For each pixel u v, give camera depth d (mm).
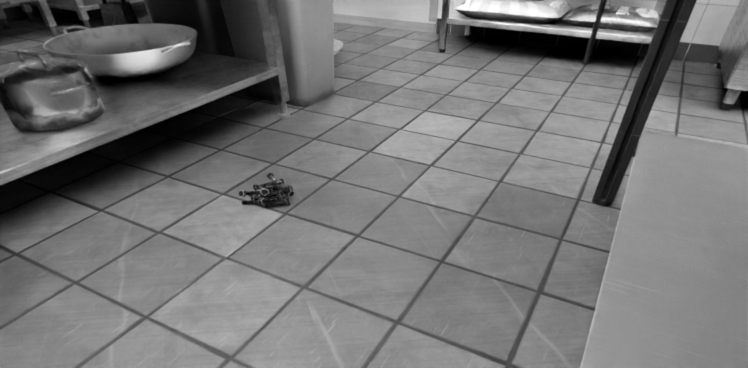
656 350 547
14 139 1078
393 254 1032
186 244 1063
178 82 1426
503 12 2230
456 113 1735
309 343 822
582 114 1725
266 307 896
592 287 942
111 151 1469
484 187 1276
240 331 846
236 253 1037
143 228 1116
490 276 973
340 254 1034
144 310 890
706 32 2212
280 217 1158
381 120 1679
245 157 1432
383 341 828
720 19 2159
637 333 568
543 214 1165
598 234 1095
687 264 678
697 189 857
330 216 1158
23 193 1253
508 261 1012
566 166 1380
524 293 928
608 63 2287
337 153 1454
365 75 2124
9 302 908
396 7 3561
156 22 1862
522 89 1963
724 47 2024
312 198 1229
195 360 792
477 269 990
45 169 1368
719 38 2203
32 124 1098
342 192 1255
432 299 914
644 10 2112
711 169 922
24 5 3058
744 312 598
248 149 1480
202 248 1053
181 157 1432
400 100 1853
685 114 1729
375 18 3213
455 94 1910
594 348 549
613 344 554
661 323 582
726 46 1982
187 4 1726
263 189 1185
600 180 1158
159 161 1410
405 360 791
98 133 1106
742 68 1630
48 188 1275
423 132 1591
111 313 883
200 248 1053
